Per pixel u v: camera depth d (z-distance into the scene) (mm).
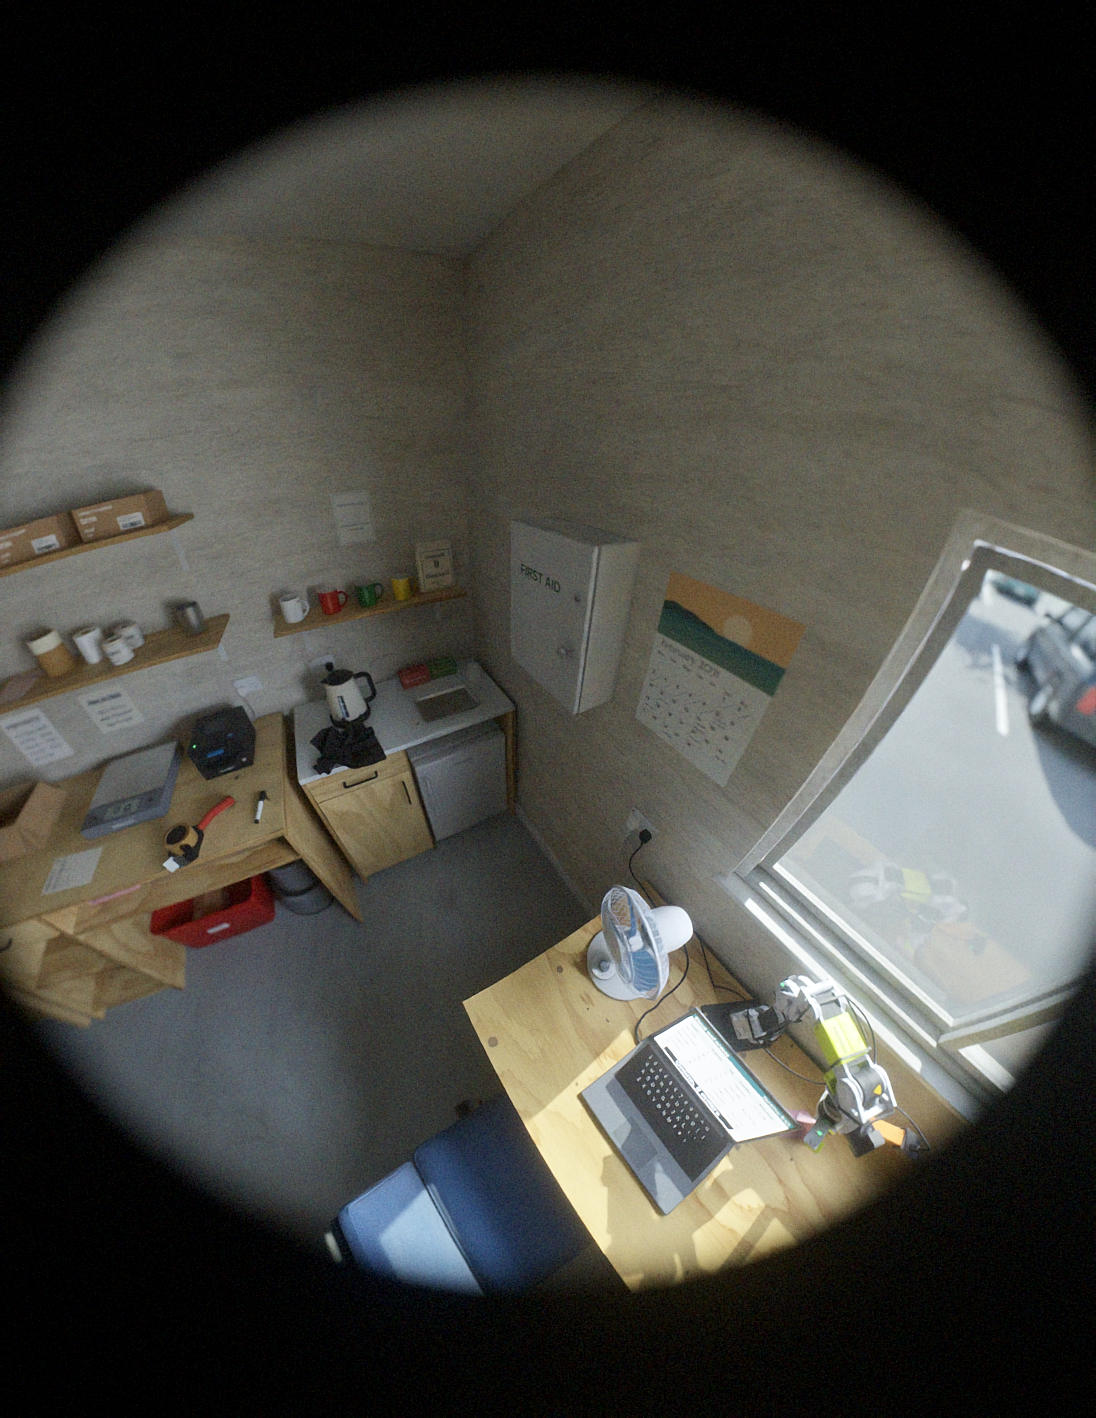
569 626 846
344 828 1407
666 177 376
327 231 681
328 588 1305
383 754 1314
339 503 1222
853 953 599
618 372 651
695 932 950
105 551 831
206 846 908
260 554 1152
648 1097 599
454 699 1616
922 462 315
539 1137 541
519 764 1864
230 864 1043
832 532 440
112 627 941
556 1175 478
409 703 1581
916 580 365
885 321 278
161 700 1157
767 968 740
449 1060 1084
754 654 610
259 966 1262
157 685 1125
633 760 1017
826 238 275
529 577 939
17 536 540
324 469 1132
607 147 411
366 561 1398
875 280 262
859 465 379
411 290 937
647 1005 787
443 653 1850
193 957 1216
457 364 1165
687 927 715
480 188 582
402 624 1638
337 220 640
